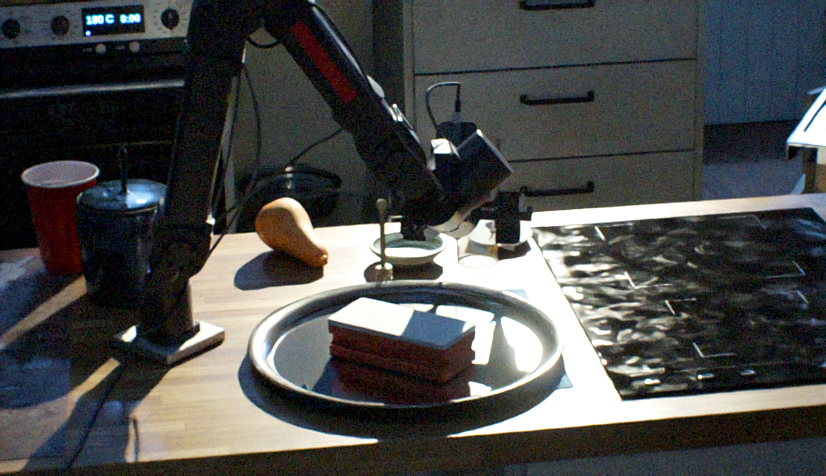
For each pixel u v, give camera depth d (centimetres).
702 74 423.0
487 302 230.6
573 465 207.2
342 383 214.4
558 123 422.2
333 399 207.0
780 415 207.0
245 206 459.6
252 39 467.0
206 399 211.8
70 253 244.7
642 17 416.8
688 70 422.3
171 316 221.1
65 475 197.7
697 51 421.1
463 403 209.7
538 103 416.2
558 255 248.0
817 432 208.3
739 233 253.9
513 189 425.8
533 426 204.2
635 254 247.8
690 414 206.0
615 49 418.4
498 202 232.8
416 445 202.1
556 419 205.6
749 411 206.4
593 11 414.9
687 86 423.5
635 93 422.3
